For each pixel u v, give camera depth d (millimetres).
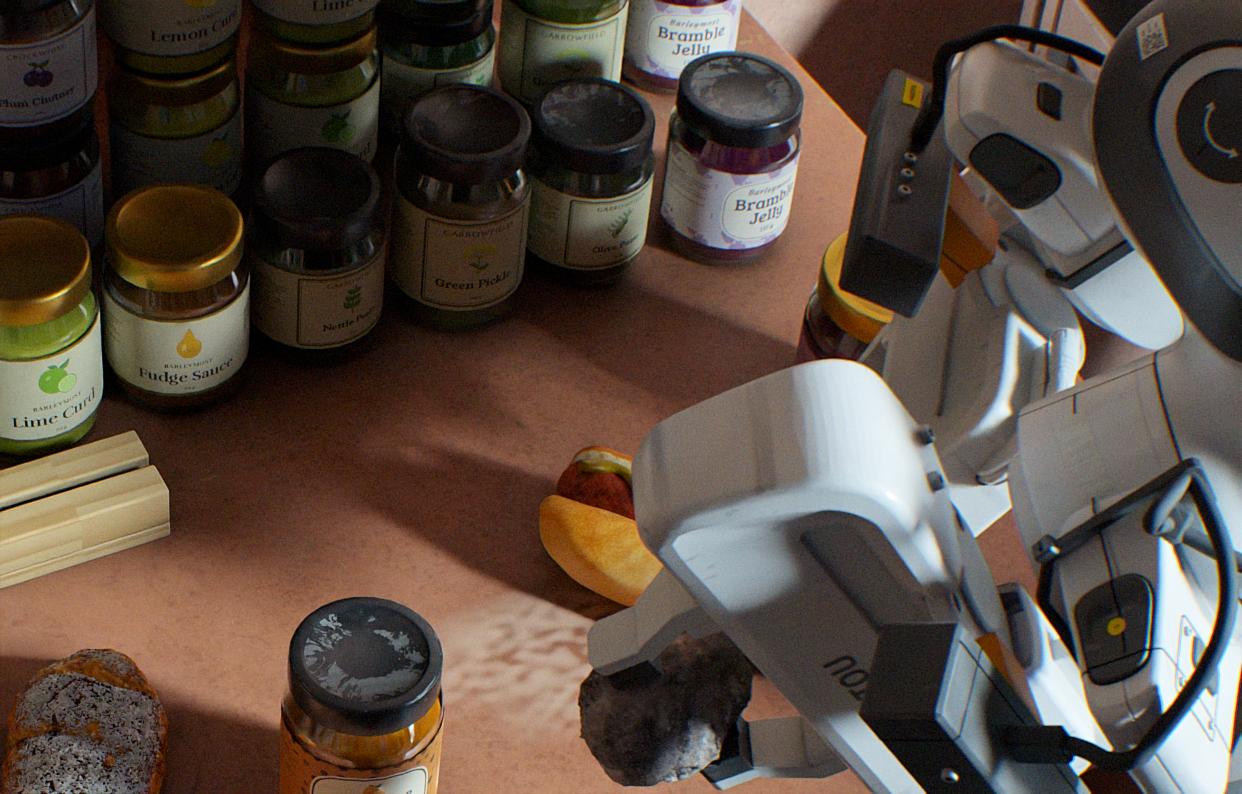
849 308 1081
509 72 1292
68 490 1117
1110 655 687
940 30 1638
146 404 1181
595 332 1212
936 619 746
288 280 1155
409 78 1254
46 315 1092
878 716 691
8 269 1099
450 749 1055
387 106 1276
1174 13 687
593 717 808
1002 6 1645
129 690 1031
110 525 1109
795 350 1205
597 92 1197
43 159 1168
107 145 1300
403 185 1166
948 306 969
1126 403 712
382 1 1241
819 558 738
